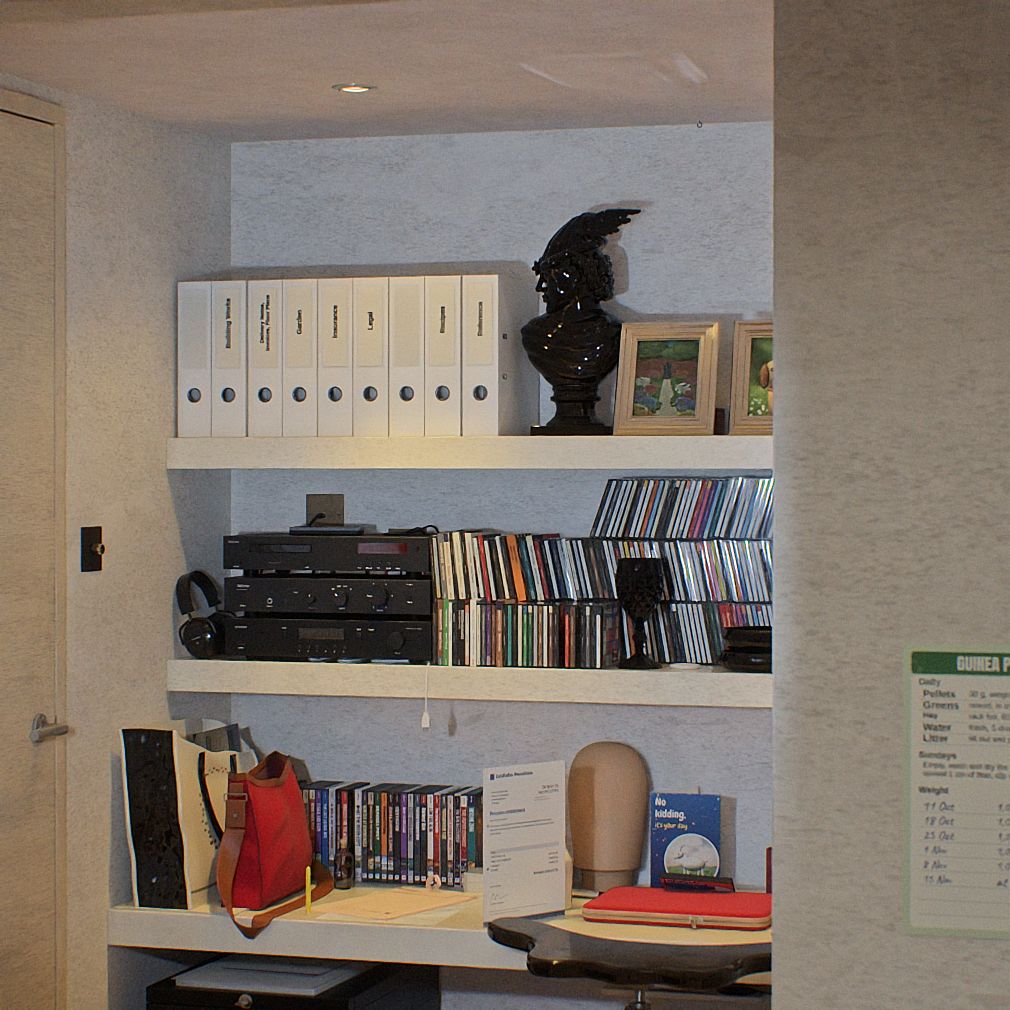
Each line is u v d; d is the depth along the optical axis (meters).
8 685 4.542
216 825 5.047
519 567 5.096
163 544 5.197
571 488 5.306
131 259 5.048
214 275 5.438
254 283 5.188
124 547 5.023
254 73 4.558
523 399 5.205
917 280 2.593
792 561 2.633
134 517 5.066
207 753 5.059
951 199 2.582
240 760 5.219
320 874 5.256
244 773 4.948
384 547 5.086
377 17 3.994
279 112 5.055
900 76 2.596
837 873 2.622
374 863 5.281
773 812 2.642
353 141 5.439
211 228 5.422
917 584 2.596
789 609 2.634
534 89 4.748
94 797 4.900
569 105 4.956
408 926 4.774
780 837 2.639
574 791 5.202
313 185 5.467
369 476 5.436
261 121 5.186
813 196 2.623
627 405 5.006
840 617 2.619
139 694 5.091
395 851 5.266
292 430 5.164
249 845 4.943
